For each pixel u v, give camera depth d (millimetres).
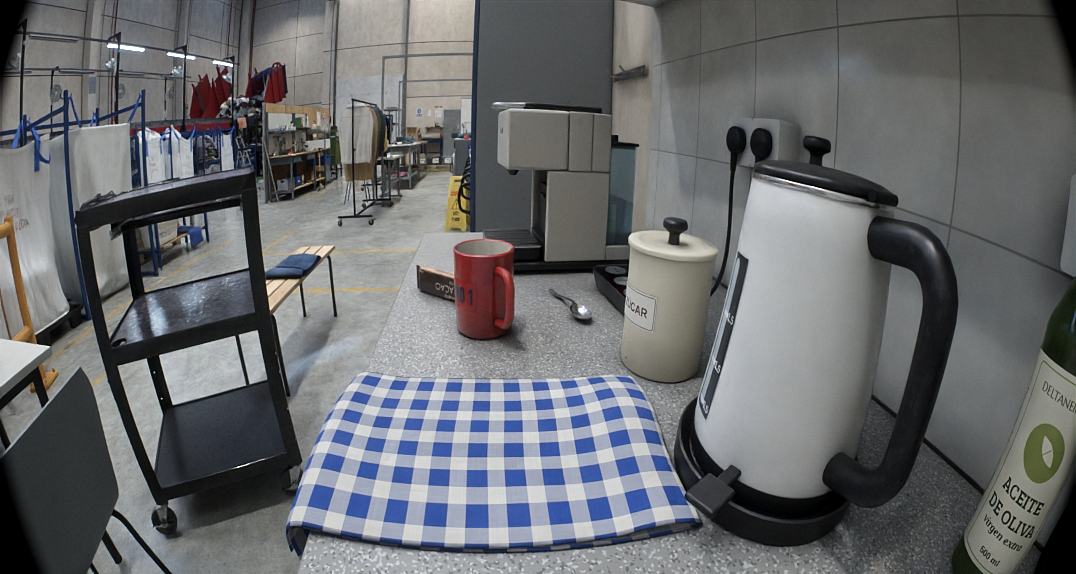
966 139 227
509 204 1416
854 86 383
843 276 197
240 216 6381
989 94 187
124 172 2646
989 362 206
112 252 2529
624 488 282
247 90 13077
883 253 178
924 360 140
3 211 998
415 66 14933
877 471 167
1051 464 78
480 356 479
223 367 1959
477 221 1413
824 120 450
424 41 14722
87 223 610
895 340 342
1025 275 165
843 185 191
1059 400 80
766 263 236
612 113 1381
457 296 515
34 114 4155
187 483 931
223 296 1183
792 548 218
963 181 238
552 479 295
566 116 694
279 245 4517
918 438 142
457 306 519
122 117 8562
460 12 14645
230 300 1157
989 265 210
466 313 510
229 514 1082
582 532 251
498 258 493
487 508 267
